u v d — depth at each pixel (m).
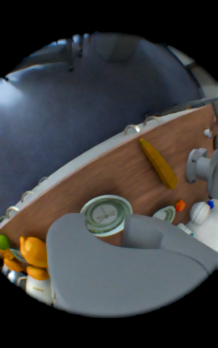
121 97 0.876
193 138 0.187
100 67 0.683
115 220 0.179
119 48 0.396
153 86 0.887
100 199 0.142
